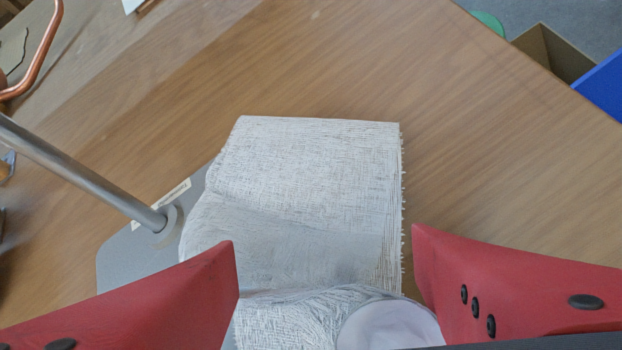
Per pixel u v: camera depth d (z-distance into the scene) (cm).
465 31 31.0
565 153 23.5
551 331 6.3
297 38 40.1
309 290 13.6
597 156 22.6
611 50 124.7
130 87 51.2
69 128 53.7
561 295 7.2
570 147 23.5
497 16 150.5
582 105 24.3
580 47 129.8
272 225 21.3
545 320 6.6
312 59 37.6
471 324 8.9
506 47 28.6
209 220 20.6
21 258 44.5
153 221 31.5
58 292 38.8
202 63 46.0
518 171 24.2
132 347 7.3
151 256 32.1
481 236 23.5
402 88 31.2
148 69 51.2
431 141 27.9
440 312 11.6
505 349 5.2
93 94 55.1
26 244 45.4
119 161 44.5
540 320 6.6
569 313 6.6
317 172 24.0
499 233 23.1
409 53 32.5
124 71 54.0
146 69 51.5
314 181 23.7
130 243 34.0
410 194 26.8
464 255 10.1
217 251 13.2
